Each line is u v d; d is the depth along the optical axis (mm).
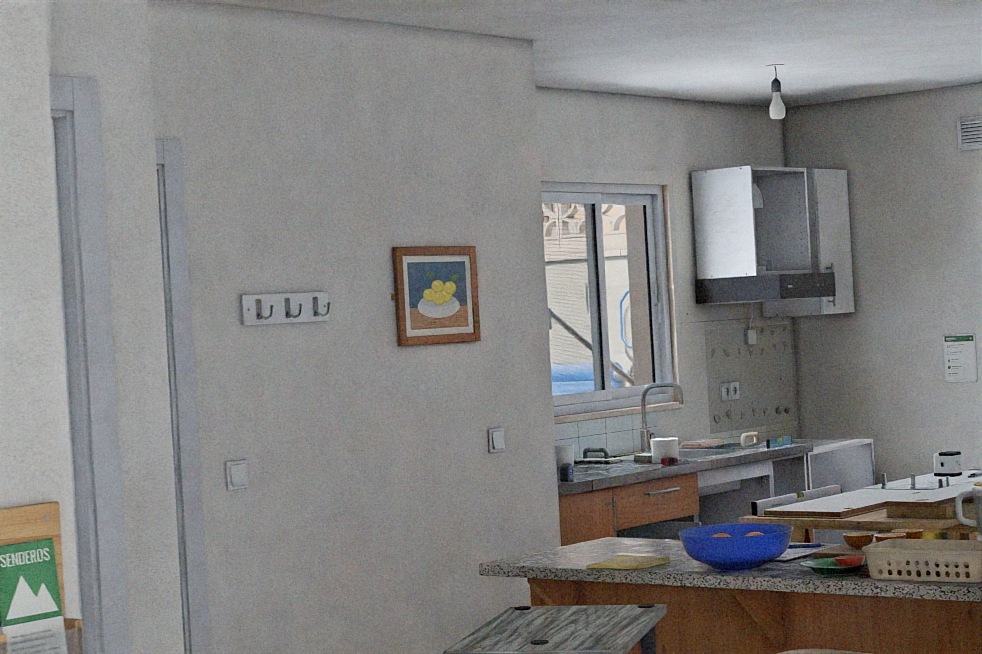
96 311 4165
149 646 4254
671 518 7899
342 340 6126
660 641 4860
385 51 6334
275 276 5914
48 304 2721
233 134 5804
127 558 4217
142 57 4306
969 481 7428
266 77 5918
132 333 4253
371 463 6205
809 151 9776
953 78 8928
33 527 2668
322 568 6018
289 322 5928
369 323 6224
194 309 5658
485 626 3430
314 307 6007
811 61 7987
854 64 8173
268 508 5852
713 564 4573
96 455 4150
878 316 9570
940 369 9372
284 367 5927
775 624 4600
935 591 4161
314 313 6006
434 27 6479
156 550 4280
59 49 4131
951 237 9310
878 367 9580
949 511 6400
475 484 6594
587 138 8593
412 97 6427
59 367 2731
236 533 5749
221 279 5744
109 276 4210
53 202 2735
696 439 9155
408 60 6419
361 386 6184
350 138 6191
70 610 2729
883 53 7855
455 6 6067
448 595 6465
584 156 8571
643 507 7753
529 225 6876
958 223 9284
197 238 5678
